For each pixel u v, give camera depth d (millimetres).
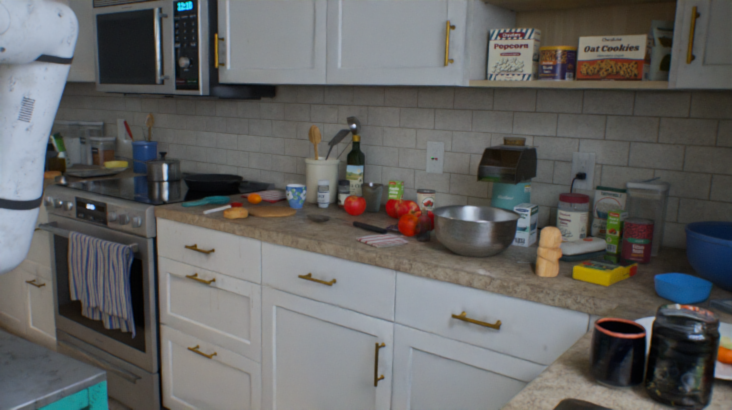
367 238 1819
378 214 2249
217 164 3016
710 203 1754
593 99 1912
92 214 2499
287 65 2238
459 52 1814
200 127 3057
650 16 1785
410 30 1913
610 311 1333
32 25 954
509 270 1550
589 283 1456
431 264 1594
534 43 1792
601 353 913
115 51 2740
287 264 1920
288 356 1982
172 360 2375
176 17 2429
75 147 3545
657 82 1525
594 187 1944
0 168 1075
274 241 1931
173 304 2325
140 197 2458
